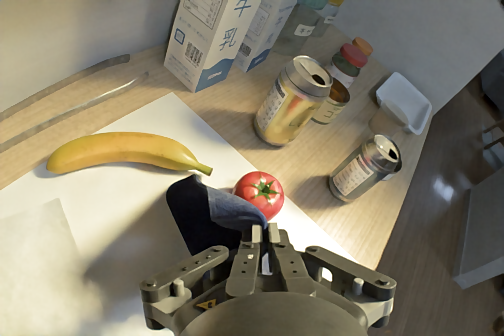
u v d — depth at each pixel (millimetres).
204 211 338
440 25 628
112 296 258
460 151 2713
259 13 431
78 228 277
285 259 157
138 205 316
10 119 302
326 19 646
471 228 1922
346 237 403
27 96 321
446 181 2285
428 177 2194
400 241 1702
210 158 385
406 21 673
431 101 742
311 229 387
